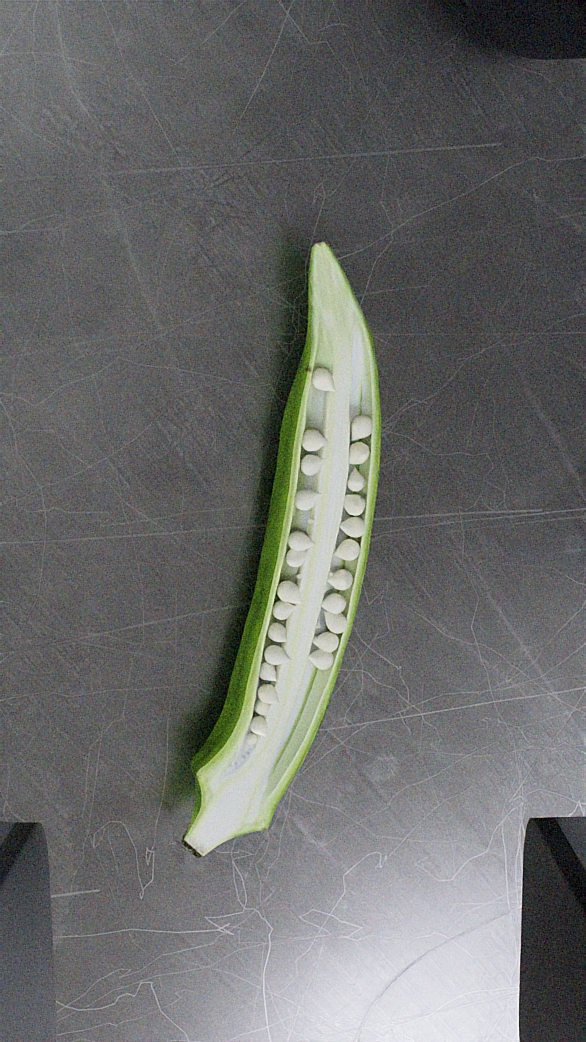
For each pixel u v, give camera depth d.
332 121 0.281
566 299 0.308
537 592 0.325
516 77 0.291
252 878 0.321
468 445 0.310
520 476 0.316
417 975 0.343
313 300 0.277
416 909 0.338
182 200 0.276
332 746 0.318
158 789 0.307
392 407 0.301
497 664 0.327
